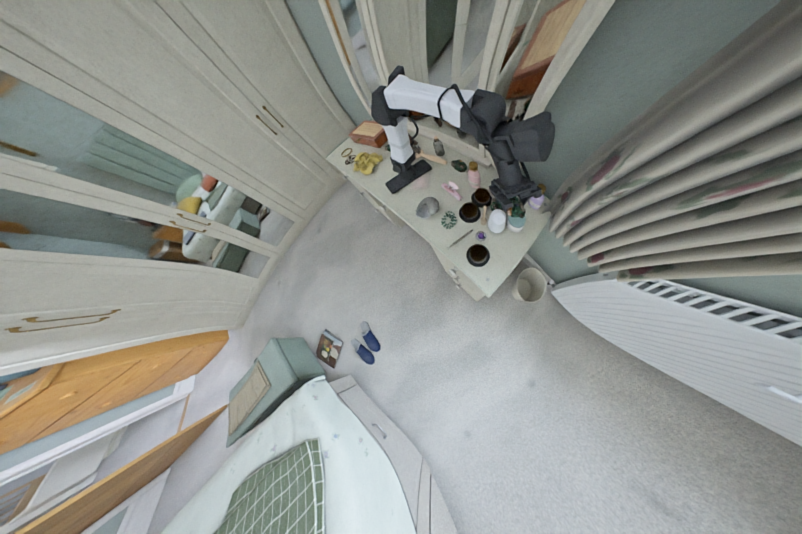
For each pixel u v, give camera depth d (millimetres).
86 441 1895
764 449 752
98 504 1619
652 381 818
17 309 1042
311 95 1015
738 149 239
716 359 535
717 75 236
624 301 527
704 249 315
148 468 1717
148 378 1904
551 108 356
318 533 619
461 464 970
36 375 1575
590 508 812
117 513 1774
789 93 210
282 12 820
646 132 267
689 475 770
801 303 418
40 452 1809
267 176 1243
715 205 279
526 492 868
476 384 1098
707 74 238
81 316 1155
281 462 738
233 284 1628
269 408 1203
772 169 239
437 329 1300
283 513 682
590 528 808
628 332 641
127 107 771
